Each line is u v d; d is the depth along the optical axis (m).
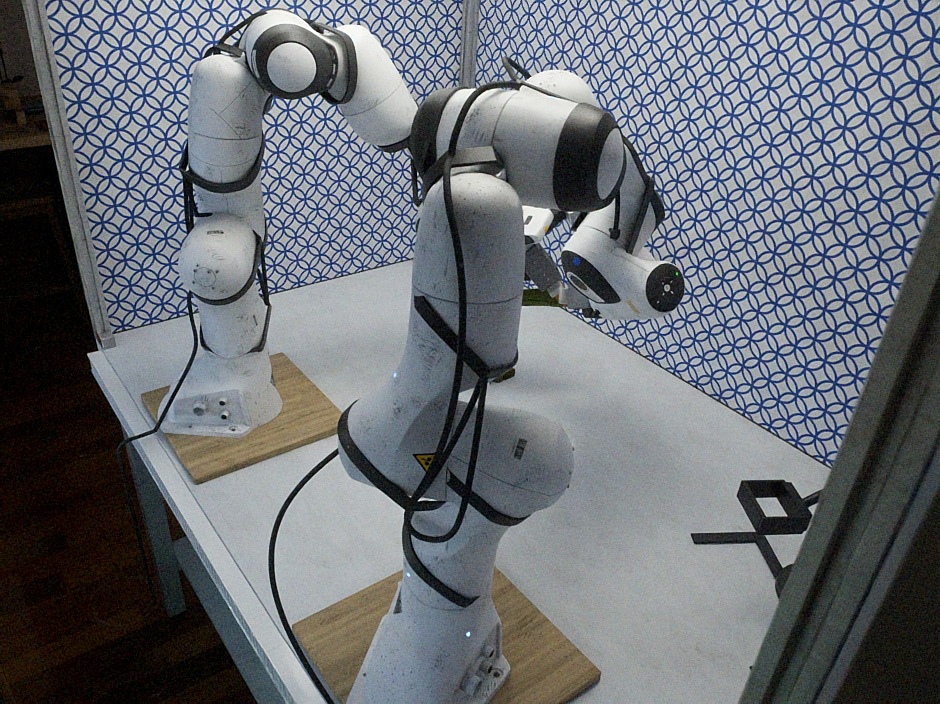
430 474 0.753
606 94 1.592
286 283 1.883
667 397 1.583
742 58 1.323
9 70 3.163
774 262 1.386
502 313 0.719
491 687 0.949
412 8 1.757
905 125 1.139
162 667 1.948
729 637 1.067
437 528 0.859
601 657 1.027
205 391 1.340
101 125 1.464
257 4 1.541
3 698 1.571
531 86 0.762
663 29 1.435
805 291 1.352
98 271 1.558
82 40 1.378
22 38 3.139
